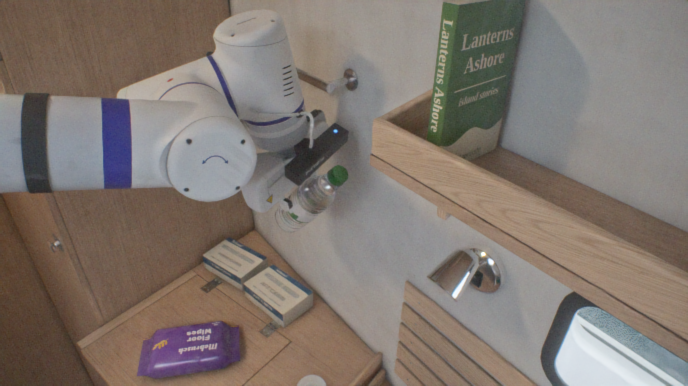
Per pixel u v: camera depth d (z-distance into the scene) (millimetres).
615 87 419
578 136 466
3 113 392
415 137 462
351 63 739
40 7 730
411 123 555
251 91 613
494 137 526
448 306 737
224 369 957
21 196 1002
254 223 1380
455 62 417
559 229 351
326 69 803
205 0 979
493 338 673
